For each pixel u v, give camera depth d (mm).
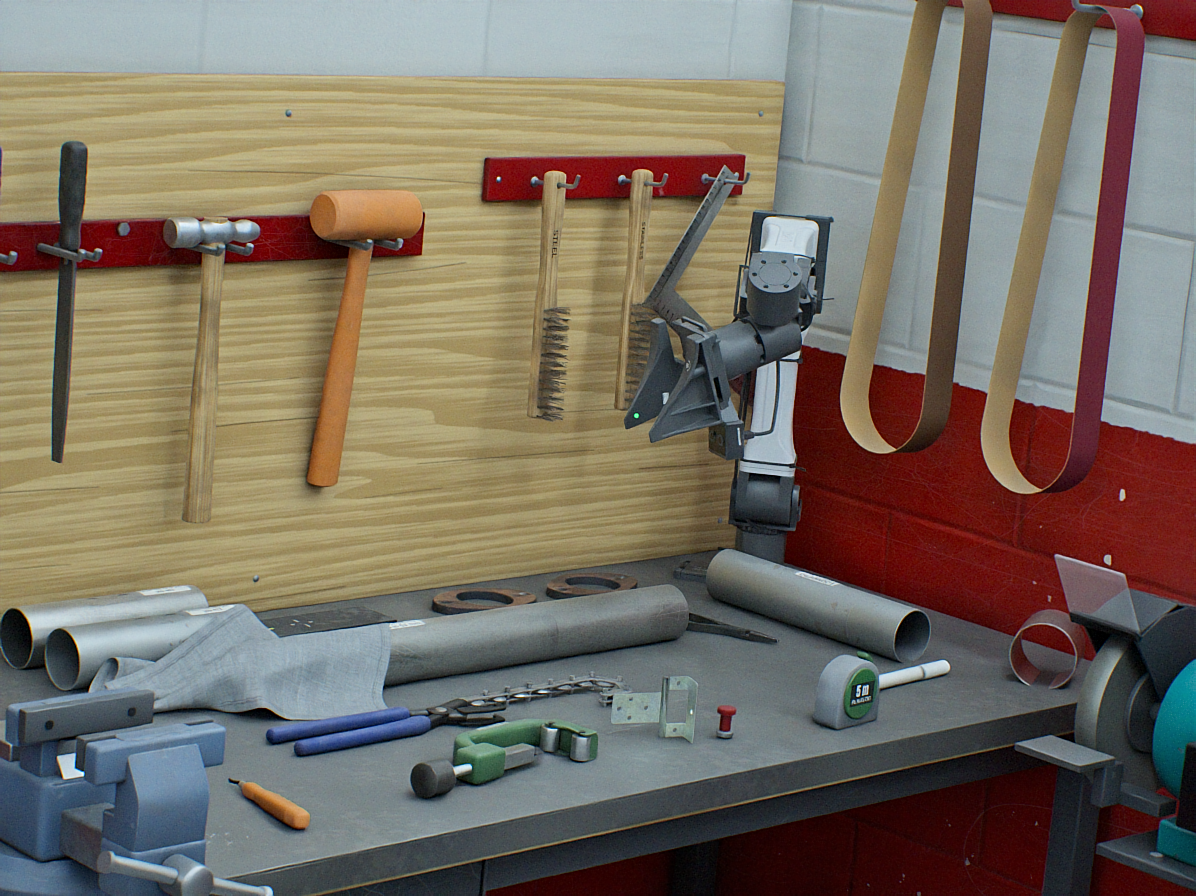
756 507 3776
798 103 3921
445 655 3281
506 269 3648
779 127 3914
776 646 3559
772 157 3917
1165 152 3520
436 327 3592
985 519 3749
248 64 3359
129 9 3240
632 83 3725
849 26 3850
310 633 3204
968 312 3745
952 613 3798
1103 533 3622
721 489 3979
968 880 3810
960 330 3756
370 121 3462
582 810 2935
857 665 3254
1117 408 3595
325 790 2903
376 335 3532
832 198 3891
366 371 3533
